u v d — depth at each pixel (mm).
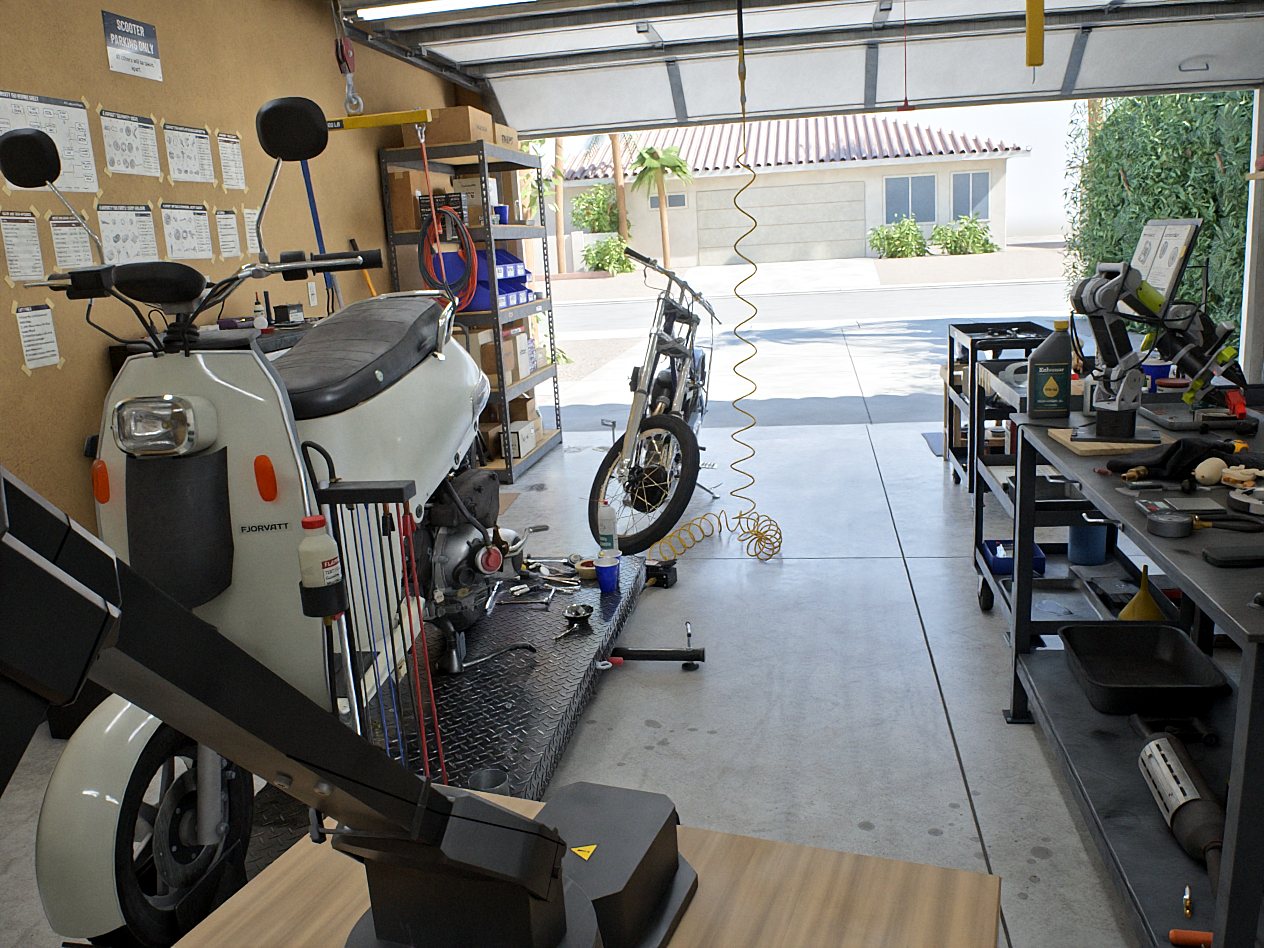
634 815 623
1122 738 2191
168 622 276
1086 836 2174
